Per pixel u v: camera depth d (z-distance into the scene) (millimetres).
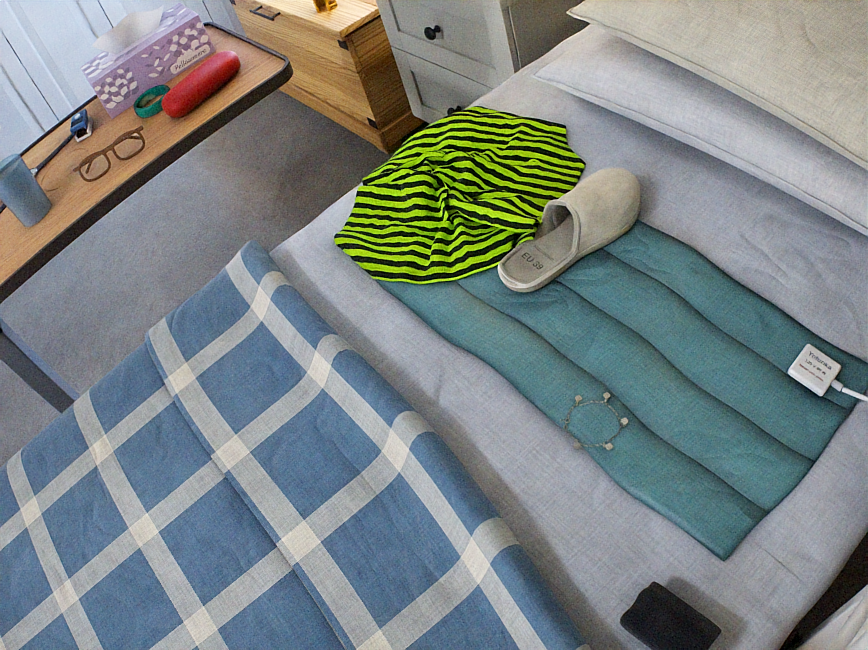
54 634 744
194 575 759
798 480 653
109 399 950
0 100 2212
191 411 899
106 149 1018
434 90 1754
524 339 853
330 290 989
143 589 761
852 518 616
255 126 2373
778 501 647
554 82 1064
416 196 1010
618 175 913
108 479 874
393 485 764
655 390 766
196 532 795
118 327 1926
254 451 837
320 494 780
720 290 821
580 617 638
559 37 1436
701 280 837
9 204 1085
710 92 892
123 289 2023
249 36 2316
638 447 730
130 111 1148
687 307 821
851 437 665
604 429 753
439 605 670
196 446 873
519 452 771
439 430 810
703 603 613
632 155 1007
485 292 913
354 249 1001
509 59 1391
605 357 810
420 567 701
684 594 623
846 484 637
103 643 725
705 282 834
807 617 1034
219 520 798
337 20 1750
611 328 831
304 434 836
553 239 918
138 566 782
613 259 893
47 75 2292
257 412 873
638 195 912
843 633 444
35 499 881
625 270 878
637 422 749
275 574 739
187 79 1071
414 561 706
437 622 659
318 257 1033
